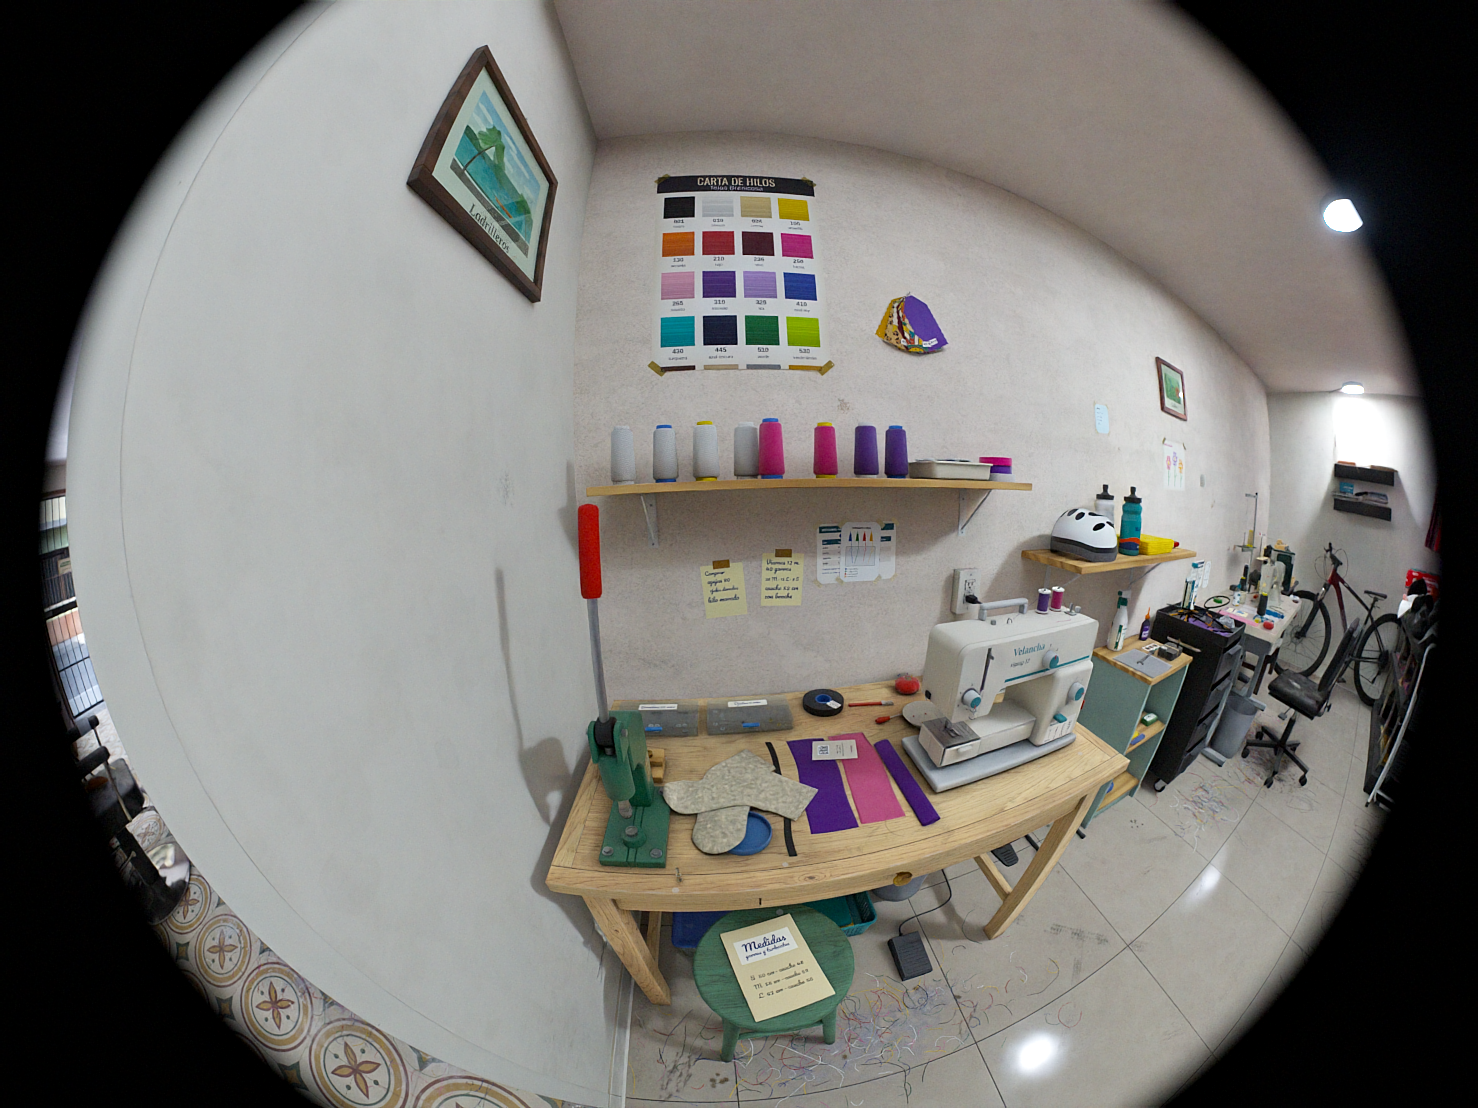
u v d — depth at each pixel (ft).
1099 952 1.284
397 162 0.512
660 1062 1.215
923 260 2.682
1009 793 1.679
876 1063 1.097
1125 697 2.865
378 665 0.820
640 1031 1.513
